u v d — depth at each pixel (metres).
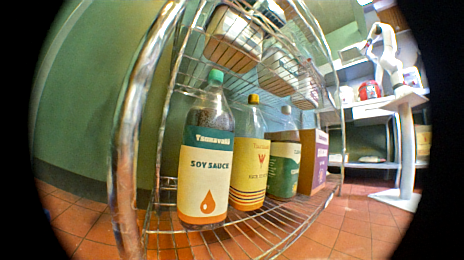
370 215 0.236
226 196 0.194
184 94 0.503
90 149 0.260
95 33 0.247
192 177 0.169
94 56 0.264
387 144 0.610
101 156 0.288
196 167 0.172
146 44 0.067
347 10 0.825
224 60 0.312
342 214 0.351
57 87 0.151
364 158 0.728
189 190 0.165
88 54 0.243
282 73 0.355
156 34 0.071
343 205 0.432
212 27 0.243
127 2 0.319
